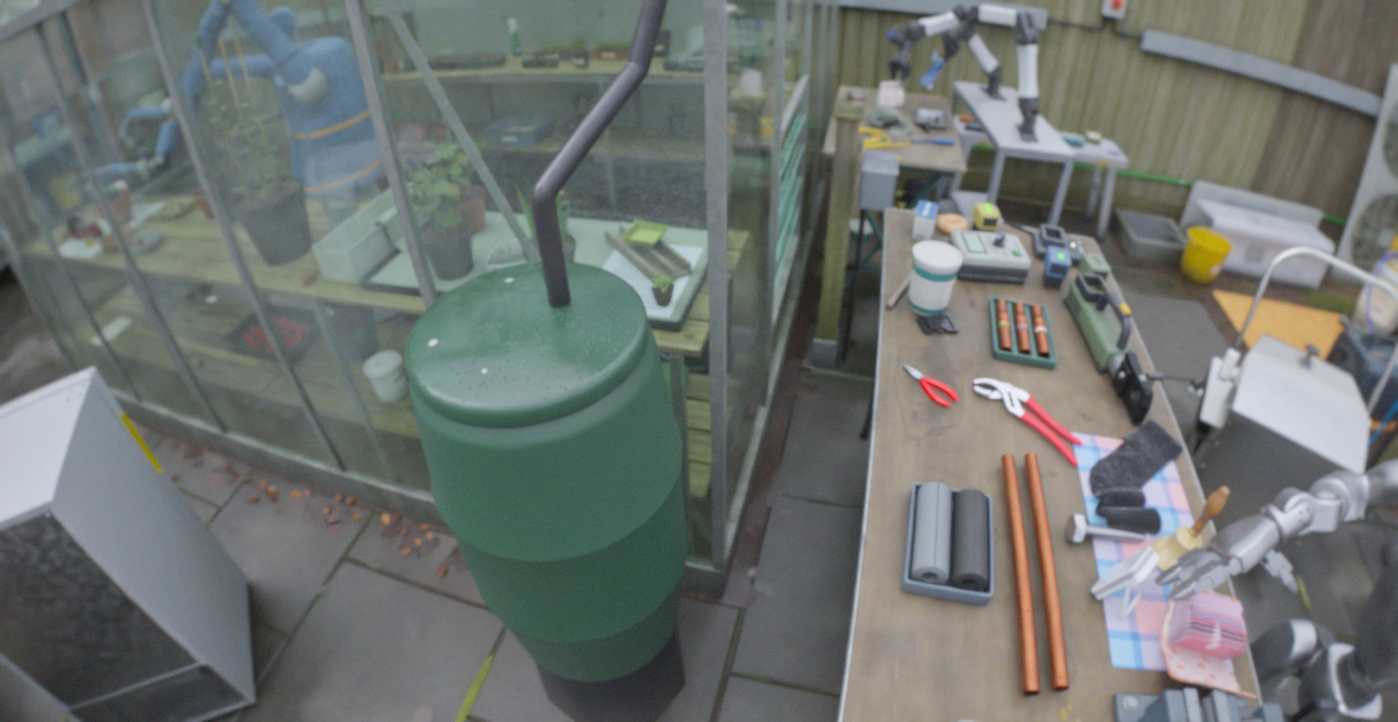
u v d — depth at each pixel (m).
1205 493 1.647
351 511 1.910
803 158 2.190
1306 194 2.995
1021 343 1.202
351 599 1.659
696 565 1.635
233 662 1.347
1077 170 3.420
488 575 0.948
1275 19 2.518
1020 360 1.185
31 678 0.948
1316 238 2.770
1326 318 2.648
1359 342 1.978
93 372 1.136
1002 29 3.077
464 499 0.838
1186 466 0.963
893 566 0.858
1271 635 0.829
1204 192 3.135
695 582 1.680
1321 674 0.677
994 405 1.104
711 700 1.465
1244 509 1.566
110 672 1.073
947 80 3.344
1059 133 3.184
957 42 2.382
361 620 1.608
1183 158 3.160
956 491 0.923
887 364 1.200
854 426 2.194
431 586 1.710
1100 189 3.200
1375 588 0.619
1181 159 3.168
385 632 1.585
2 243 1.793
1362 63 2.419
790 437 2.162
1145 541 0.852
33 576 0.871
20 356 2.621
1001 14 2.163
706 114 0.905
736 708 1.446
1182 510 0.890
